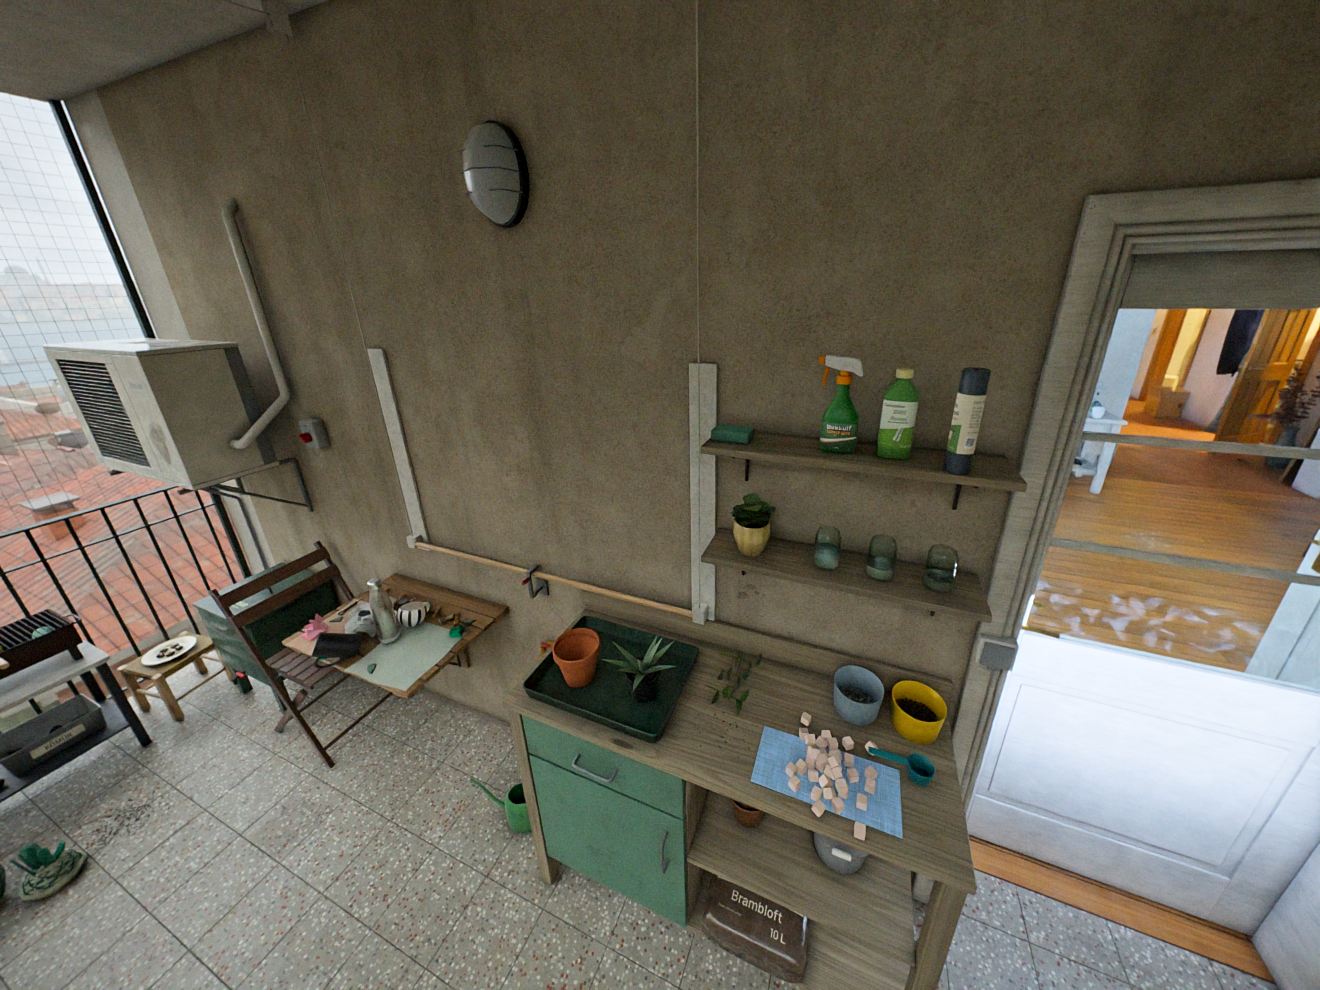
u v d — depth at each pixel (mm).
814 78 934
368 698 2335
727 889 1350
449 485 1781
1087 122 807
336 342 1759
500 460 1631
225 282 1901
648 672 1272
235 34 1456
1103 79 784
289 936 1471
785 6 914
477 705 2237
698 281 1115
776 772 1101
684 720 1241
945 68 855
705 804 1379
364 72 1327
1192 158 774
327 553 2215
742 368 1188
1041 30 792
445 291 1476
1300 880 1304
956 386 1017
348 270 1610
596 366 1353
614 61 1065
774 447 1099
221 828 1774
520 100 1180
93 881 1619
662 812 1212
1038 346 938
